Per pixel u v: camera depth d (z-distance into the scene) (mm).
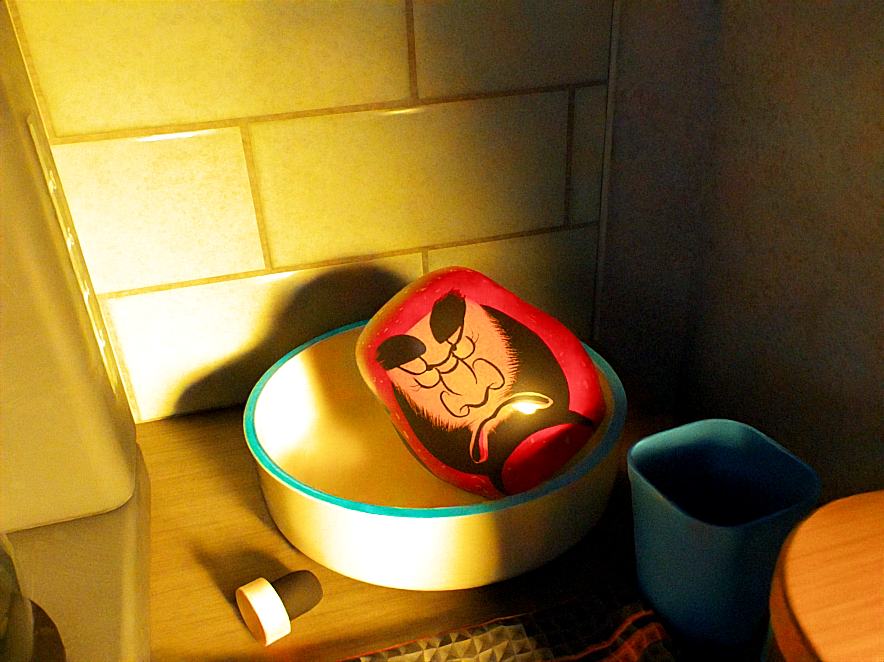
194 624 392
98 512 401
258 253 509
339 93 474
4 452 370
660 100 544
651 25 516
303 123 477
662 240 602
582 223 568
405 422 405
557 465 397
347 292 541
